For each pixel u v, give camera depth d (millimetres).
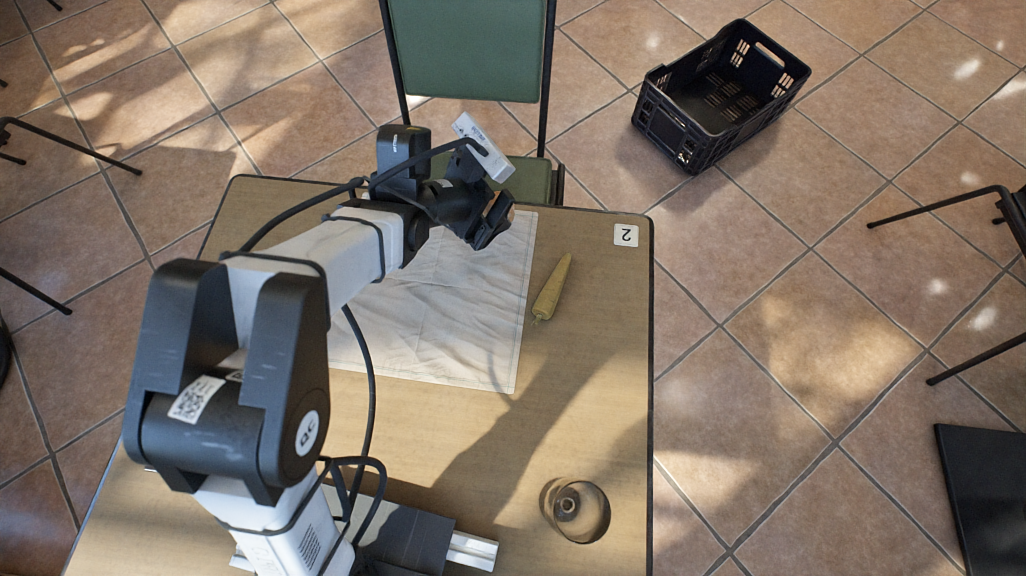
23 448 1316
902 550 1219
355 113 1790
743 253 1556
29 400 1370
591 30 1965
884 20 1989
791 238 1578
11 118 1260
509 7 880
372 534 562
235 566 555
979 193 1214
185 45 1930
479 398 661
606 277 733
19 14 2002
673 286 1510
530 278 733
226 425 251
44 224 1599
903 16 1999
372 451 633
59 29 1966
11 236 1581
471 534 594
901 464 1301
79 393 1376
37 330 1451
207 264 270
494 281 730
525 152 1718
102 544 590
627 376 673
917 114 1789
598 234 763
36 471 1293
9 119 1255
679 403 1365
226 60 1897
